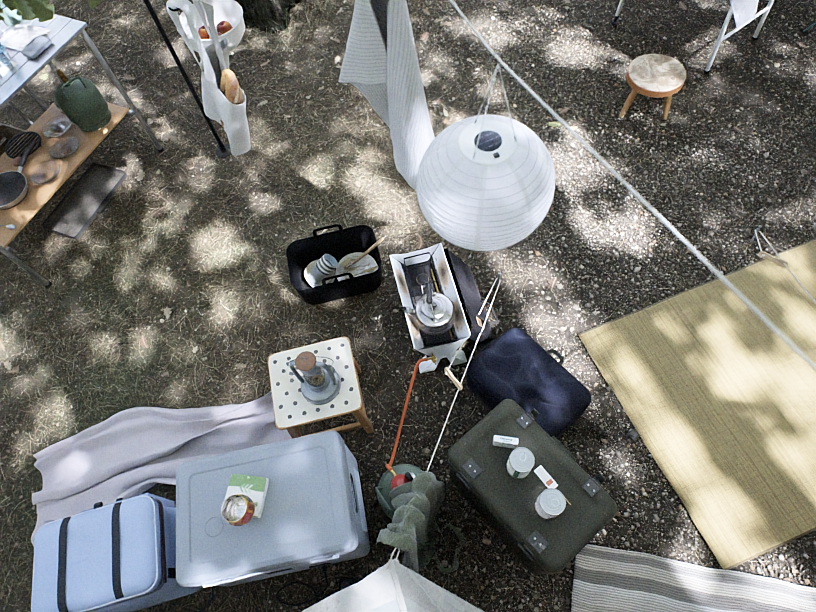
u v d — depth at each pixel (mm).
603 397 2244
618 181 2752
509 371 2126
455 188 1087
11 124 3314
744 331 2316
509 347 2177
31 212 2548
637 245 2565
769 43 3107
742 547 1944
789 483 2028
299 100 3208
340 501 1719
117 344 2546
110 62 3512
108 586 1673
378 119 3083
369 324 2487
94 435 2314
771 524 1970
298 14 3589
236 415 2302
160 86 3364
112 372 2480
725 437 2123
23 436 2368
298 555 1659
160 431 2317
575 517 1655
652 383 2245
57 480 2257
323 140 3035
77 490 2215
